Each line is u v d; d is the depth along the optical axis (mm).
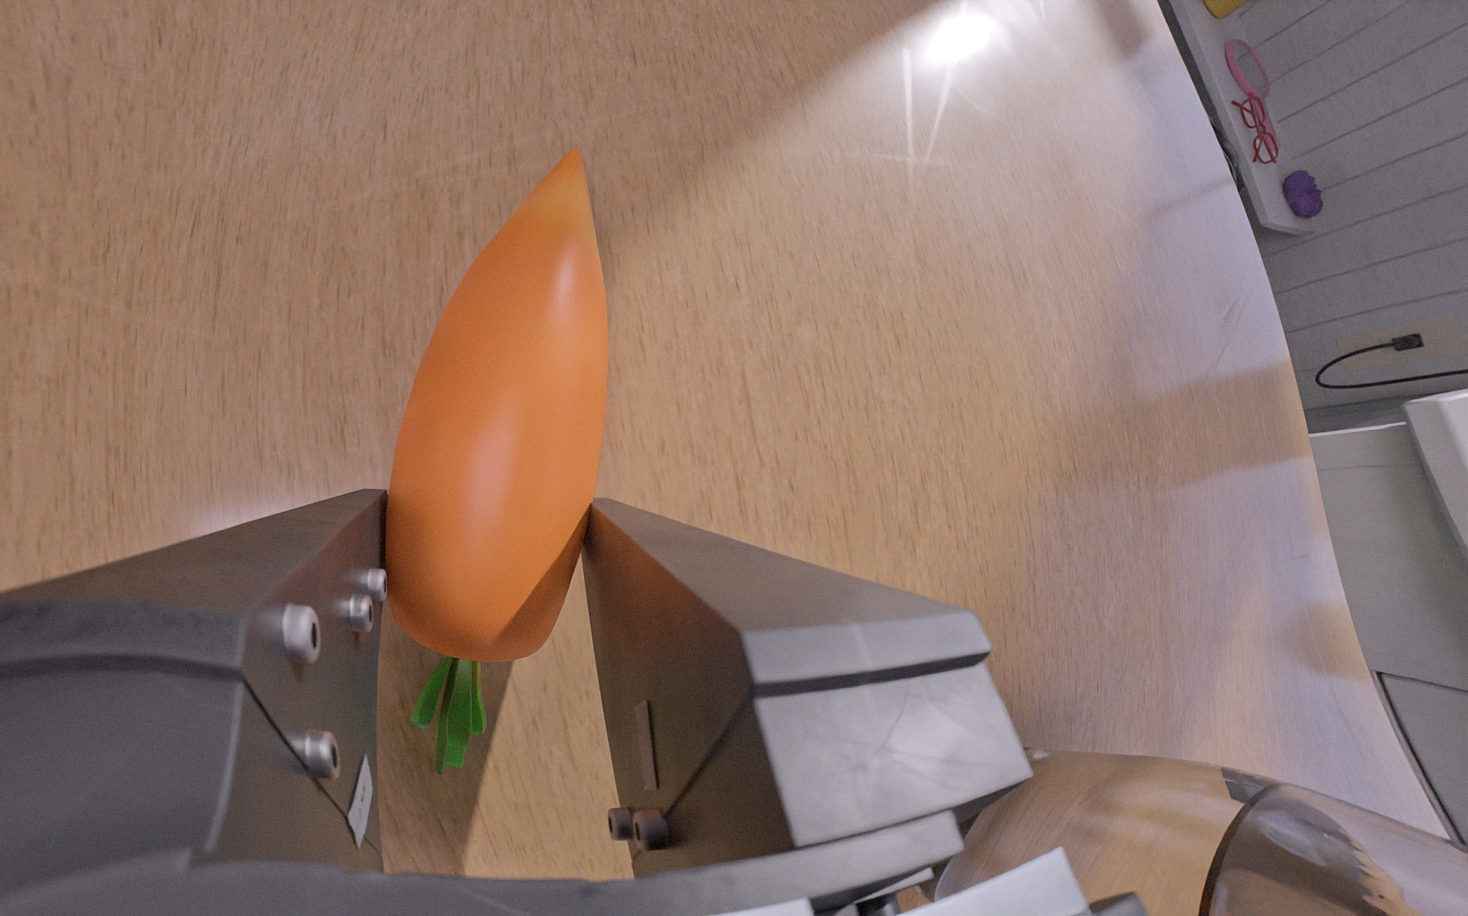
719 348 178
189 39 135
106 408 117
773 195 192
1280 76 854
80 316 117
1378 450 535
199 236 132
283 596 53
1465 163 721
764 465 177
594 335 128
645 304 172
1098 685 211
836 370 189
